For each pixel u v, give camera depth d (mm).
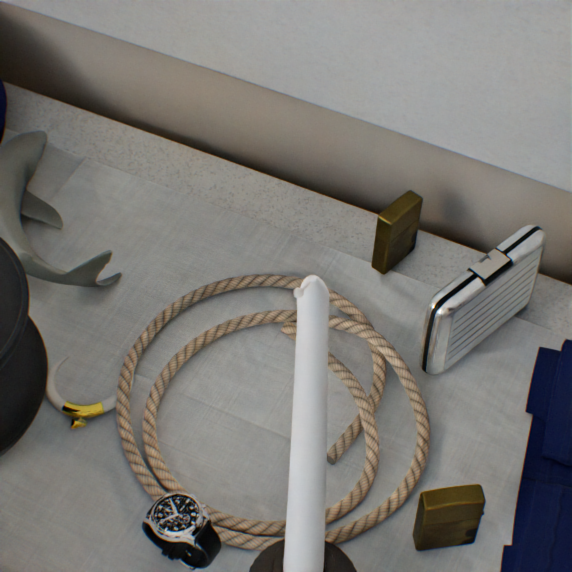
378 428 815
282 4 760
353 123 901
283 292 884
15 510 770
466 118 811
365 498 782
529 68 701
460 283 793
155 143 975
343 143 921
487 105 776
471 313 806
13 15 978
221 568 749
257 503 778
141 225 920
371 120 888
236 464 795
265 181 953
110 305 873
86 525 765
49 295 877
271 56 851
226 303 876
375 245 879
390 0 694
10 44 1007
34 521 765
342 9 731
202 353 849
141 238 912
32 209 913
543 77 705
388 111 858
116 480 785
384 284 891
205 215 928
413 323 870
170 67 943
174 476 788
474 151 861
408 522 772
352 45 776
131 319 865
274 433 811
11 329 719
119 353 847
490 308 825
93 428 809
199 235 915
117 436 806
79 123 988
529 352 857
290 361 847
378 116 875
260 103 929
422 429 805
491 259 806
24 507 771
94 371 837
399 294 886
